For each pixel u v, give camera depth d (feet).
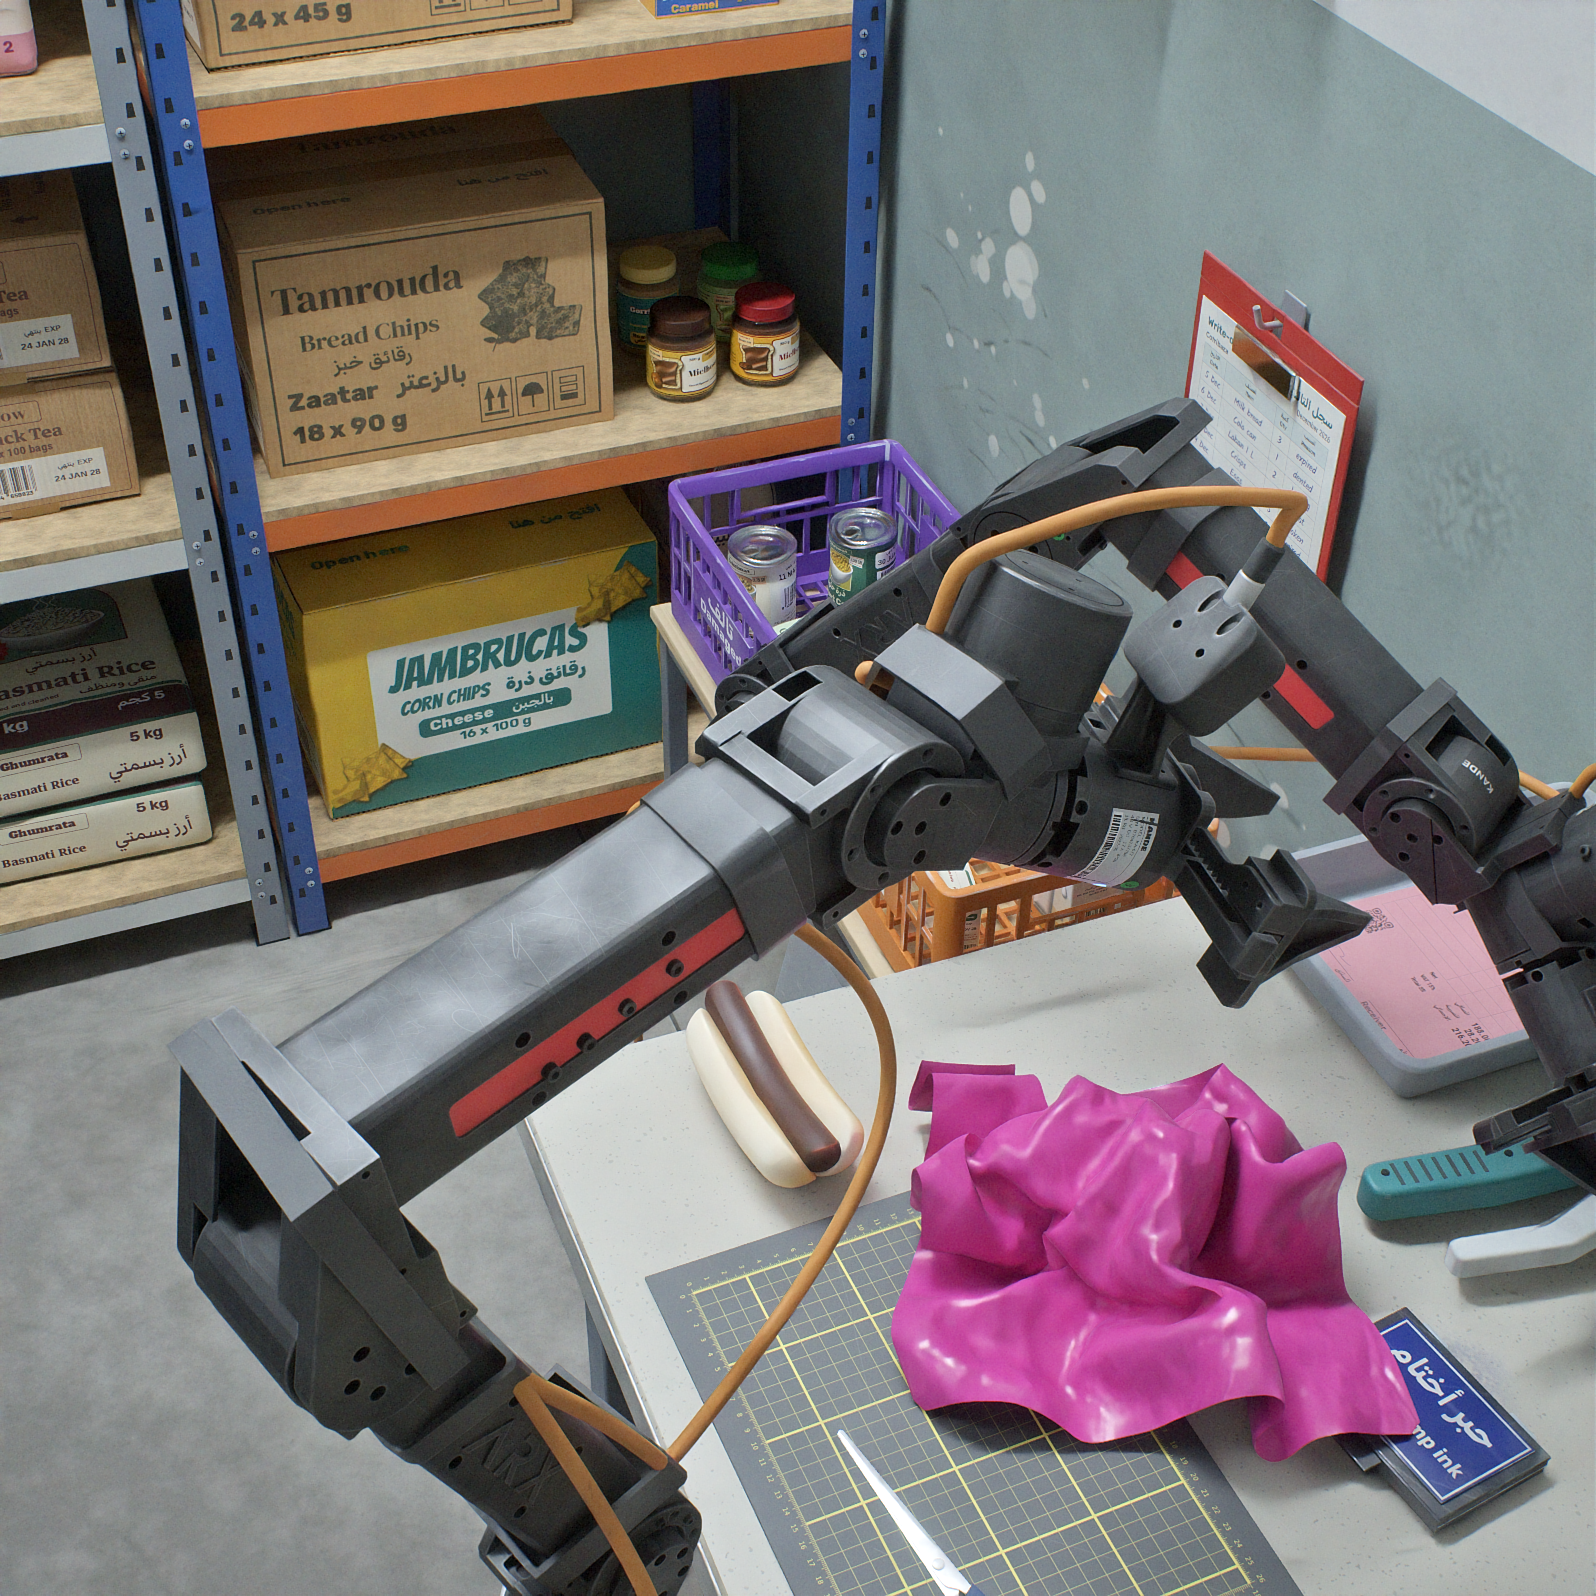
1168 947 4.591
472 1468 2.664
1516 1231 3.892
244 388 7.912
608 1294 3.881
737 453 8.147
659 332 8.034
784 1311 3.070
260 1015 8.382
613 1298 3.875
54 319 7.113
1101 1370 3.671
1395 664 3.761
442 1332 2.373
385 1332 2.310
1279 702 3.764
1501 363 4.912
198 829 8.461
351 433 7.733
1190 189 5.970
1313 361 5.496
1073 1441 3.648
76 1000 8.430
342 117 6.855
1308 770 6.078
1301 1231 3.829
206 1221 2.462
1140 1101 3.892
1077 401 6.873
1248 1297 3.581
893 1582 3.445
